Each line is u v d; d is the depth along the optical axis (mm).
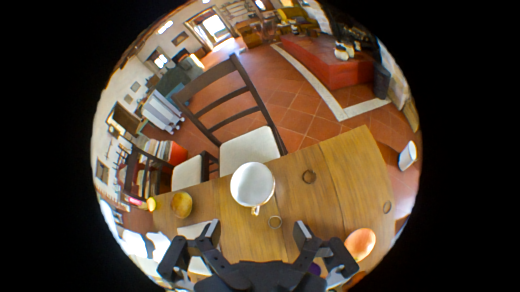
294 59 1791
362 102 1032
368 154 242
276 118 1381
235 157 765
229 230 304
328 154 291
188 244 80
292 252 224
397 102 694
